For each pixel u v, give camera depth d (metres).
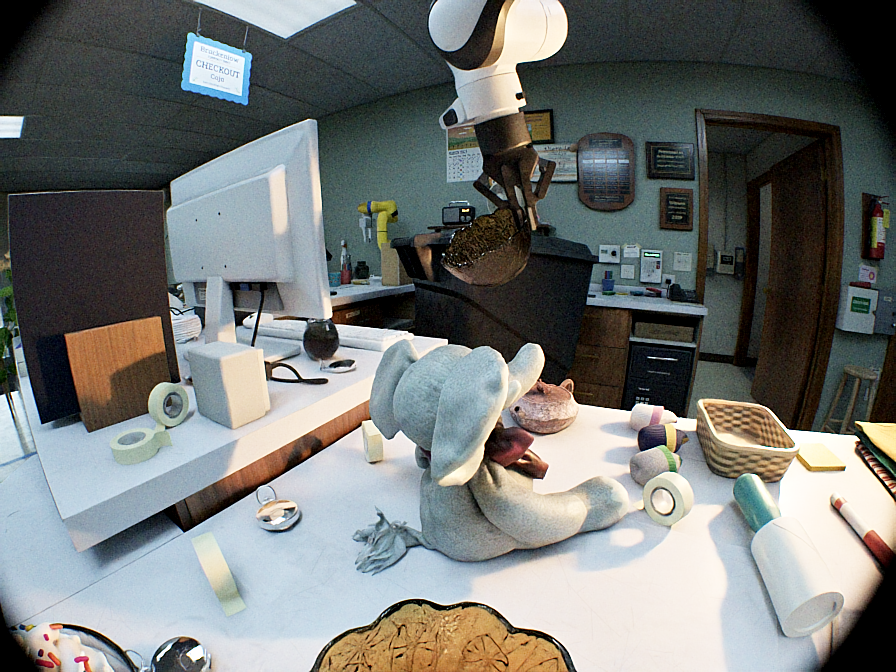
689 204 1.822
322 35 1.656
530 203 0.509
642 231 2.019
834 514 0.252
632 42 1.565
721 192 3.223
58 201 0.321
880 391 1.319
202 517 0.340
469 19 0.278
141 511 0.275
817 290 1.593
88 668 0.054
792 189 1.834
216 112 2.509
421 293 1.590
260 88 2.231
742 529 0.283
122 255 0.416
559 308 1.336
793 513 0.280
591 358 1.930
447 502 0.283
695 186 1.797
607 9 1.311
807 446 0.387
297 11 1.396
